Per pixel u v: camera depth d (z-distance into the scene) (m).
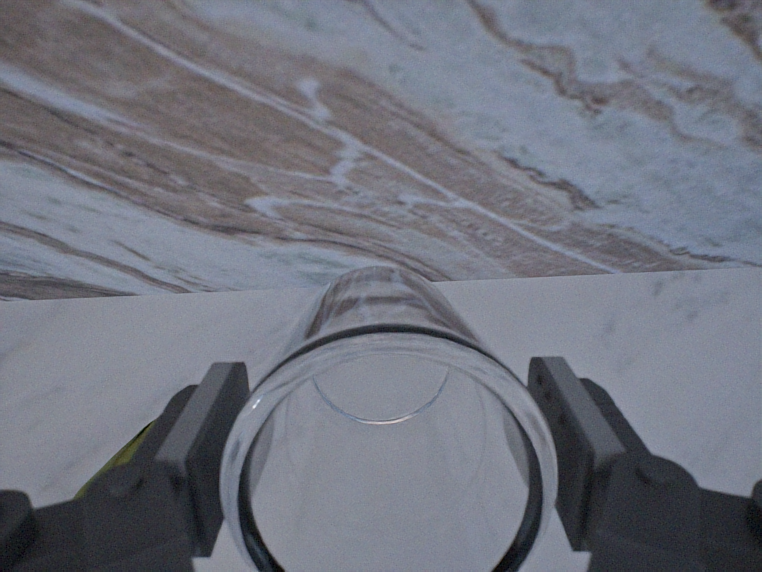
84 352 0.352
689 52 0.230
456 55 0.225
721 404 0.335
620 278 0.382
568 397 0.107
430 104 0.246
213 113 0.244
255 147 0.263
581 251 0.357
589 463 0.092
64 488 0.309
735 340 0.358
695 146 0.279
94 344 0.354
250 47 0.217
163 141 0.256
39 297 0.368
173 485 0.091
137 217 0.302
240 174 0.278
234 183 0.283
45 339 0.356
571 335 0.359
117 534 0.075
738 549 0.077
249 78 0.229
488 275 0.376
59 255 0.329
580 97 0.248
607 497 0.080
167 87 0.231
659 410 0.333
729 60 0.235
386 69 0.229
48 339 0.356
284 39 0.215
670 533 0.074
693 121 0.264
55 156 0.261
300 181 0.285
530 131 0.264
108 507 0.080
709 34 0.223
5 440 0.323
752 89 0.249
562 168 0.288
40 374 0.344
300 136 0.258
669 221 0.334
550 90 0.243
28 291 0.361
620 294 0.375
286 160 0.271
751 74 0.242
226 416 0.111
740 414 0.332
